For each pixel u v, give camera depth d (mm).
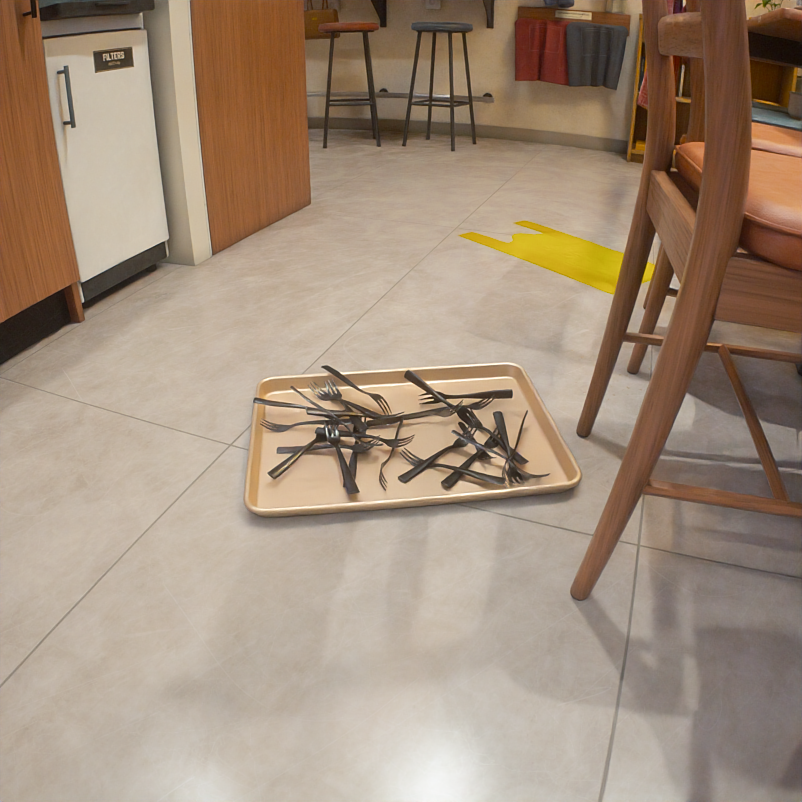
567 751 518
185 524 780
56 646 601
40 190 1101
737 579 688
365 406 1011
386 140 3388
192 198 1531
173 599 672
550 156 3051
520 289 1457
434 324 1288
